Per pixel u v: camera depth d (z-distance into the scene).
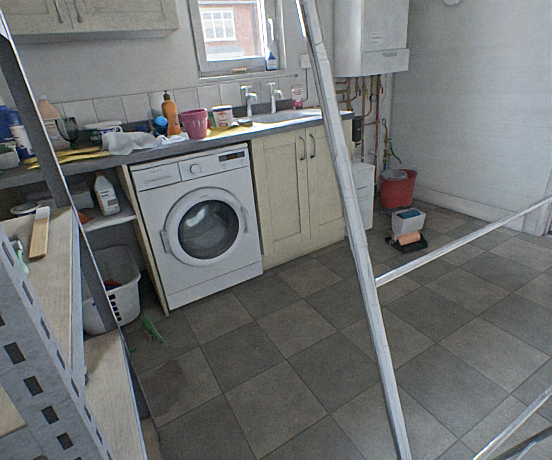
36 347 0.269
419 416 1.178
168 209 1.633
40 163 0.774
